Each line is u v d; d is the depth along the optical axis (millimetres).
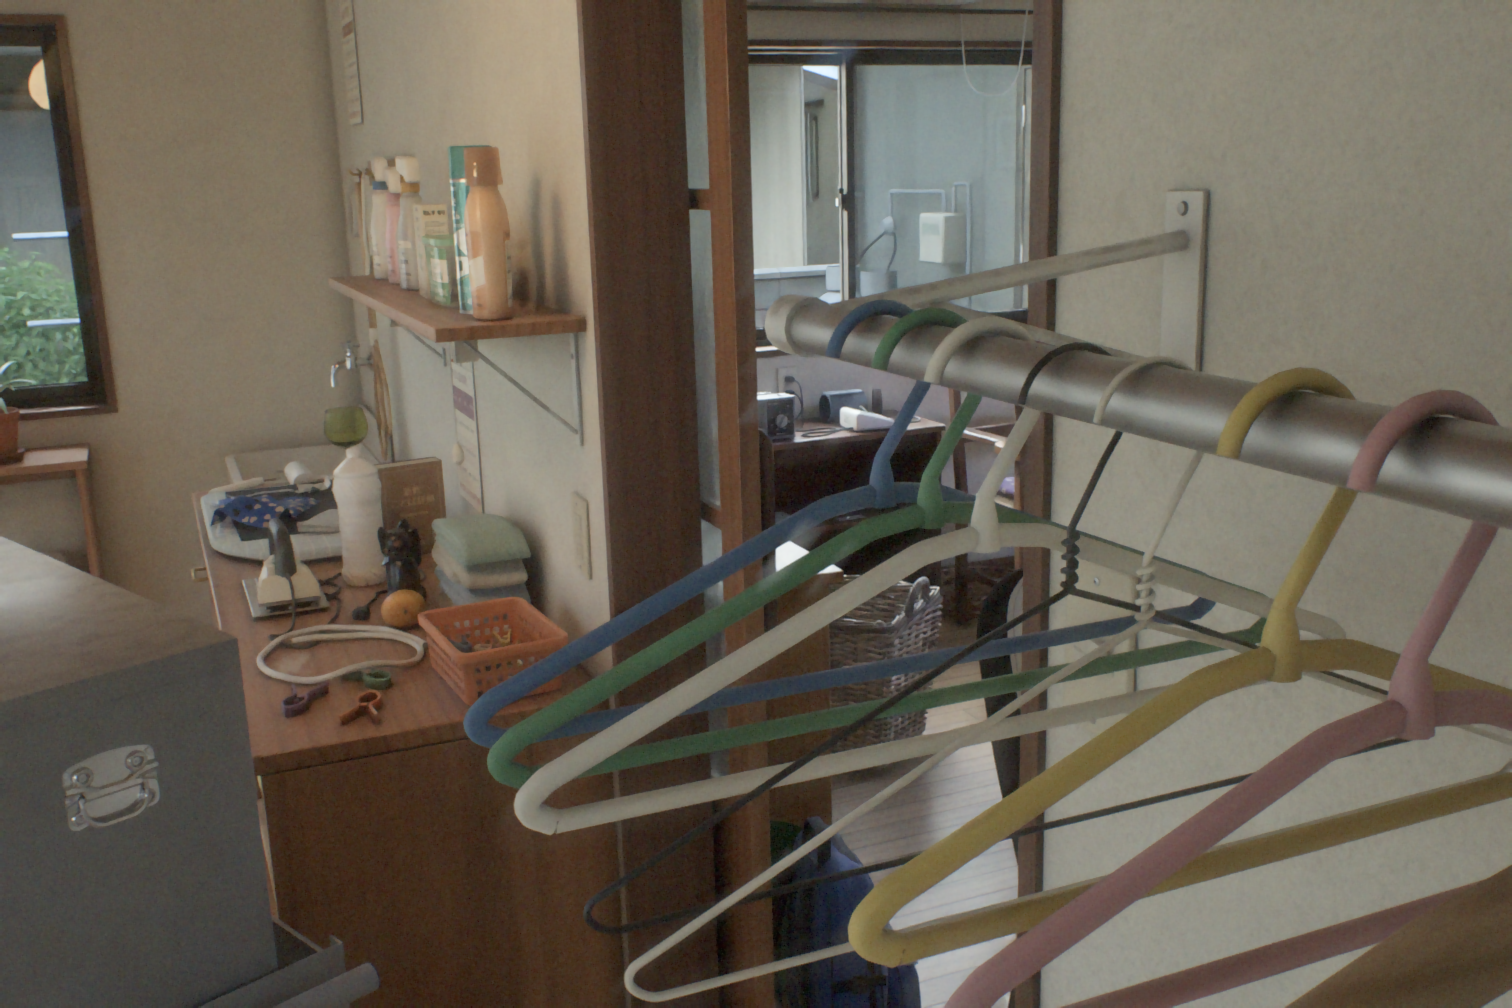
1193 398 449
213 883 1327
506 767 575
